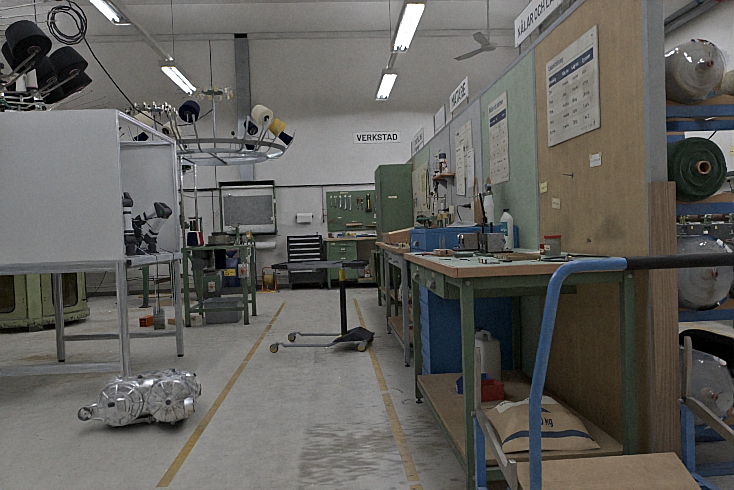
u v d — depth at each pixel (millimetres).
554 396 2815
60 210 3626
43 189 3618
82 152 3622
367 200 10714
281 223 10650
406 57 10713
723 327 5285
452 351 3447
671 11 6923
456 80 10784
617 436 2323
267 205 10527
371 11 9643
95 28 9928
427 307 3479
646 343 2078
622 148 2194
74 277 7568
